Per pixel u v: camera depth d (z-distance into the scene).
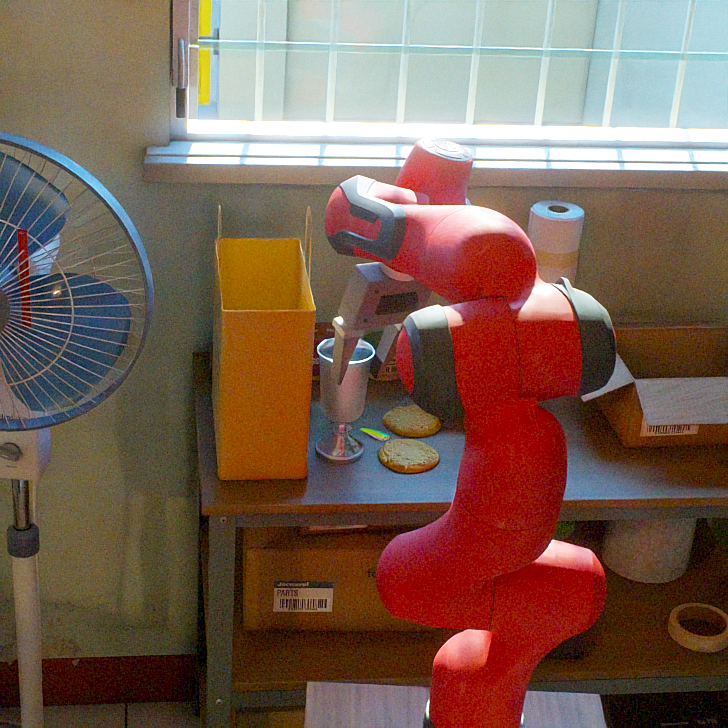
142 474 2.631
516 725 1.807
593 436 2.353
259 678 2.306
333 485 2.184
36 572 2.363
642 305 2.595
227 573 2.190
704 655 2.422
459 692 1.761
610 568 2.616
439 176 1.895
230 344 2.074
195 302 2.487
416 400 1.527
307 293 2.165
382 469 2.230
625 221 2.515
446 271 1.575
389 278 2.031
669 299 2.596
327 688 2.074
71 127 2.321
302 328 2.077
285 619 2.399
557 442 1.513
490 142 2.453
